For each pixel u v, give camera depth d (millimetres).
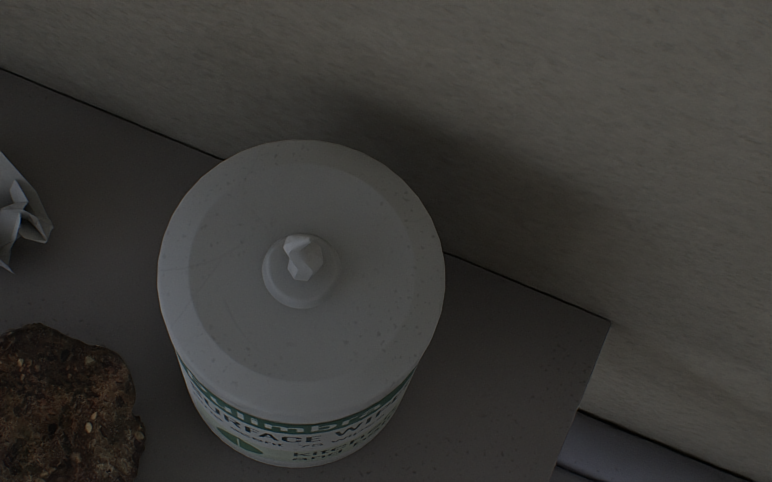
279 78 729
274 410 661
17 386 792
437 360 862
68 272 862
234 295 666
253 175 680
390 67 664
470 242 846
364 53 661
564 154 677
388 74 672
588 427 1098
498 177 736
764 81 540
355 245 674
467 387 860
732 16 507
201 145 877
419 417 854
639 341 892
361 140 764
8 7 787
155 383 850
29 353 795
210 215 674
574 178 698
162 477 838
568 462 1088
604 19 546
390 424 852
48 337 800
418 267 675
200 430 845
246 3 661
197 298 665
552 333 870
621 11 535
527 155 695
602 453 1092
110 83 837
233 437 789
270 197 677
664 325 846
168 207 874
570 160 680
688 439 1062
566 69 596
